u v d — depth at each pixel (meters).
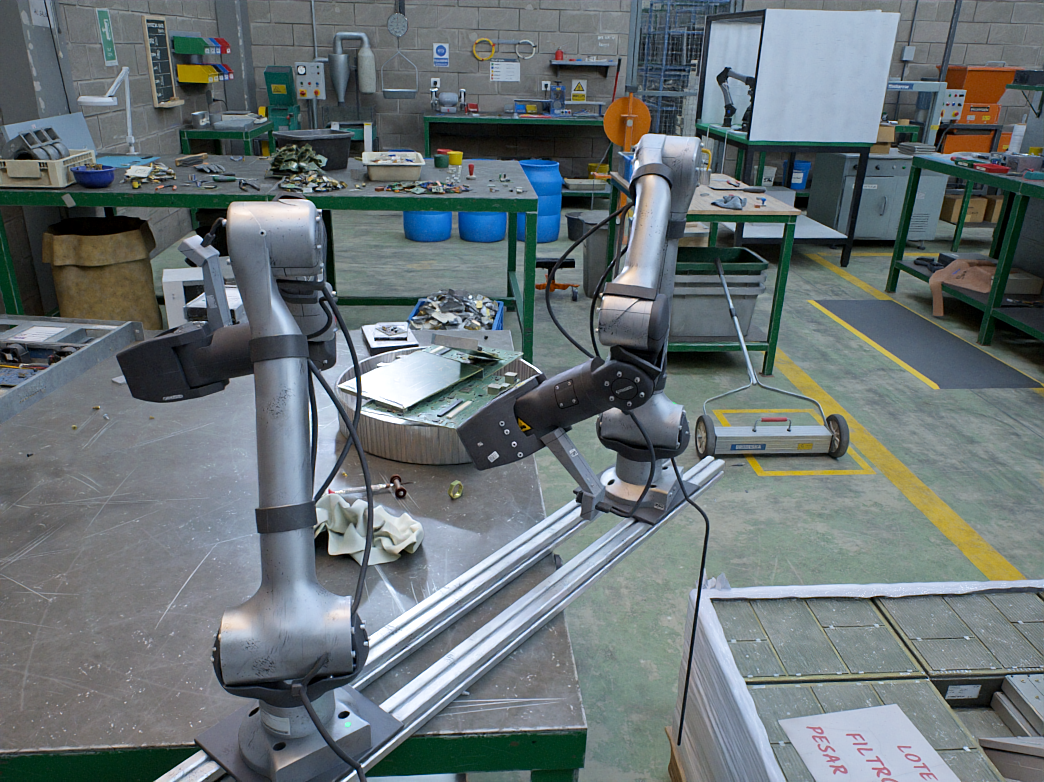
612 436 1.121
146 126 5.761
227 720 0.752
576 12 8.022
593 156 8.580
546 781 0.834
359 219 7.355
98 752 0.768
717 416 3.581
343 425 1.363
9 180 3.343
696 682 1.574
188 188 3.481
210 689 0.837
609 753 1.853
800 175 8.283
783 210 3.718
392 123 8.295
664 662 2.133
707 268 3.867
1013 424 3.589
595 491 0.995
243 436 1.370
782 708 1.351
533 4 7.964
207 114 6.601
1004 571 2.555
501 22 8.005
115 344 1.713
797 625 1.547
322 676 0.717
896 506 2.907
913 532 2.750
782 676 1.423
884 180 6.497
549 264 5.124
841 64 5.558
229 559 1.046
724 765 1.425
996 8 8.317
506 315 4.848
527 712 0.819
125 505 1.160
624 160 4.409
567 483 2.995
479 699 0.834
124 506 1.157
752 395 3.814
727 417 3.576
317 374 0.736
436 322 3.401
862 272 6.042
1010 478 3.125
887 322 4.884
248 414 1.451
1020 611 1.607
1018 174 4.334
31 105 3.905
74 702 0.816
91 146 4.295
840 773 1.231
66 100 4.132
